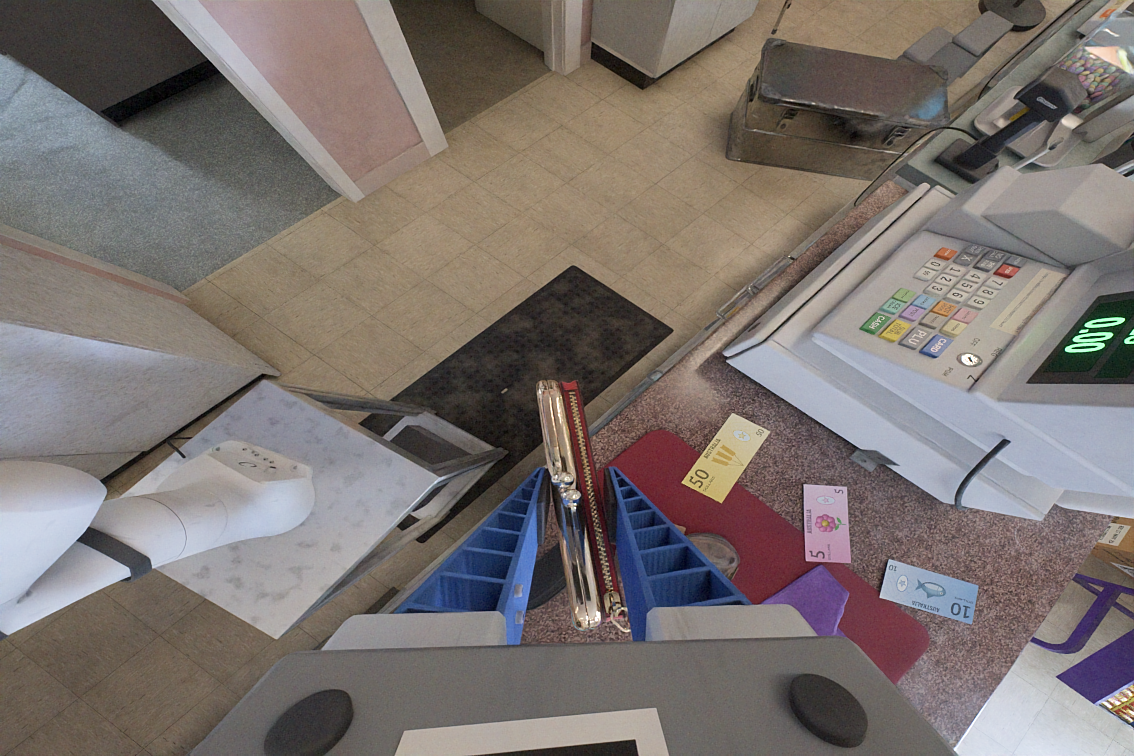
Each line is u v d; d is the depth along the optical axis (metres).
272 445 0.614
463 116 1.725
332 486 0.608
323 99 1.213
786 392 0.502
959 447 0.417
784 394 0.511
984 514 0.521
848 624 0.472
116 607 1.219
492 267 1.577
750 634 0.055
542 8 1.583
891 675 0.463
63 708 1.153
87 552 0.354
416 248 1.568
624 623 0.456
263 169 1.590
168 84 1.596
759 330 0.436
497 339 1.503
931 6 2.128
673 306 1.603
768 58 1.488
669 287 1.621
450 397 1.439
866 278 0.454
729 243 1.692
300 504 0.577
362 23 1.124
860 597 0.480
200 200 1.539
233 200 1.550
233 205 1.545
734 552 0.469
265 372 1.345
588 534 0.126
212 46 0.943
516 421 1.439
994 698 1.369
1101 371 0.292
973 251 0.406
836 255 0.507
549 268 1.596
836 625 0.455
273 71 1.072
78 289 1.012
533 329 1.524
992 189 0.404
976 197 0.400
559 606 0.454
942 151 0.745
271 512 0.529
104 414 1.011
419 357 1.471
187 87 1.642
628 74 1.810
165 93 1.611
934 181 0.732
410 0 1.845
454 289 1.543
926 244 0.425
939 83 1.532
